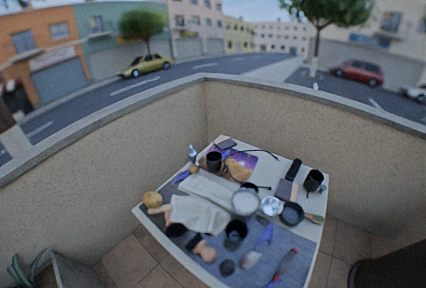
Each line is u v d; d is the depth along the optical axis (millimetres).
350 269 582
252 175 664
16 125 890
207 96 1335
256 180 637
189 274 817
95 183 746
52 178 525
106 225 870
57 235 563
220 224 476
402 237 518
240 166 717
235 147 848
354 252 670
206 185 637
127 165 912
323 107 739
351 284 486
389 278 292
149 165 1074
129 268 830
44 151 465
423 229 388
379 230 670
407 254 276
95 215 782
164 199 576
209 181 654
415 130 360
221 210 496
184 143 1330
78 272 580
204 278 332
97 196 773
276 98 932
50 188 520
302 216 433
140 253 944
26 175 411
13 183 359
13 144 852
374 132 556
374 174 624
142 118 902
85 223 725
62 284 390
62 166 563
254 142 1250
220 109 1316
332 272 622
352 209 826
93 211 765
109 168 806
